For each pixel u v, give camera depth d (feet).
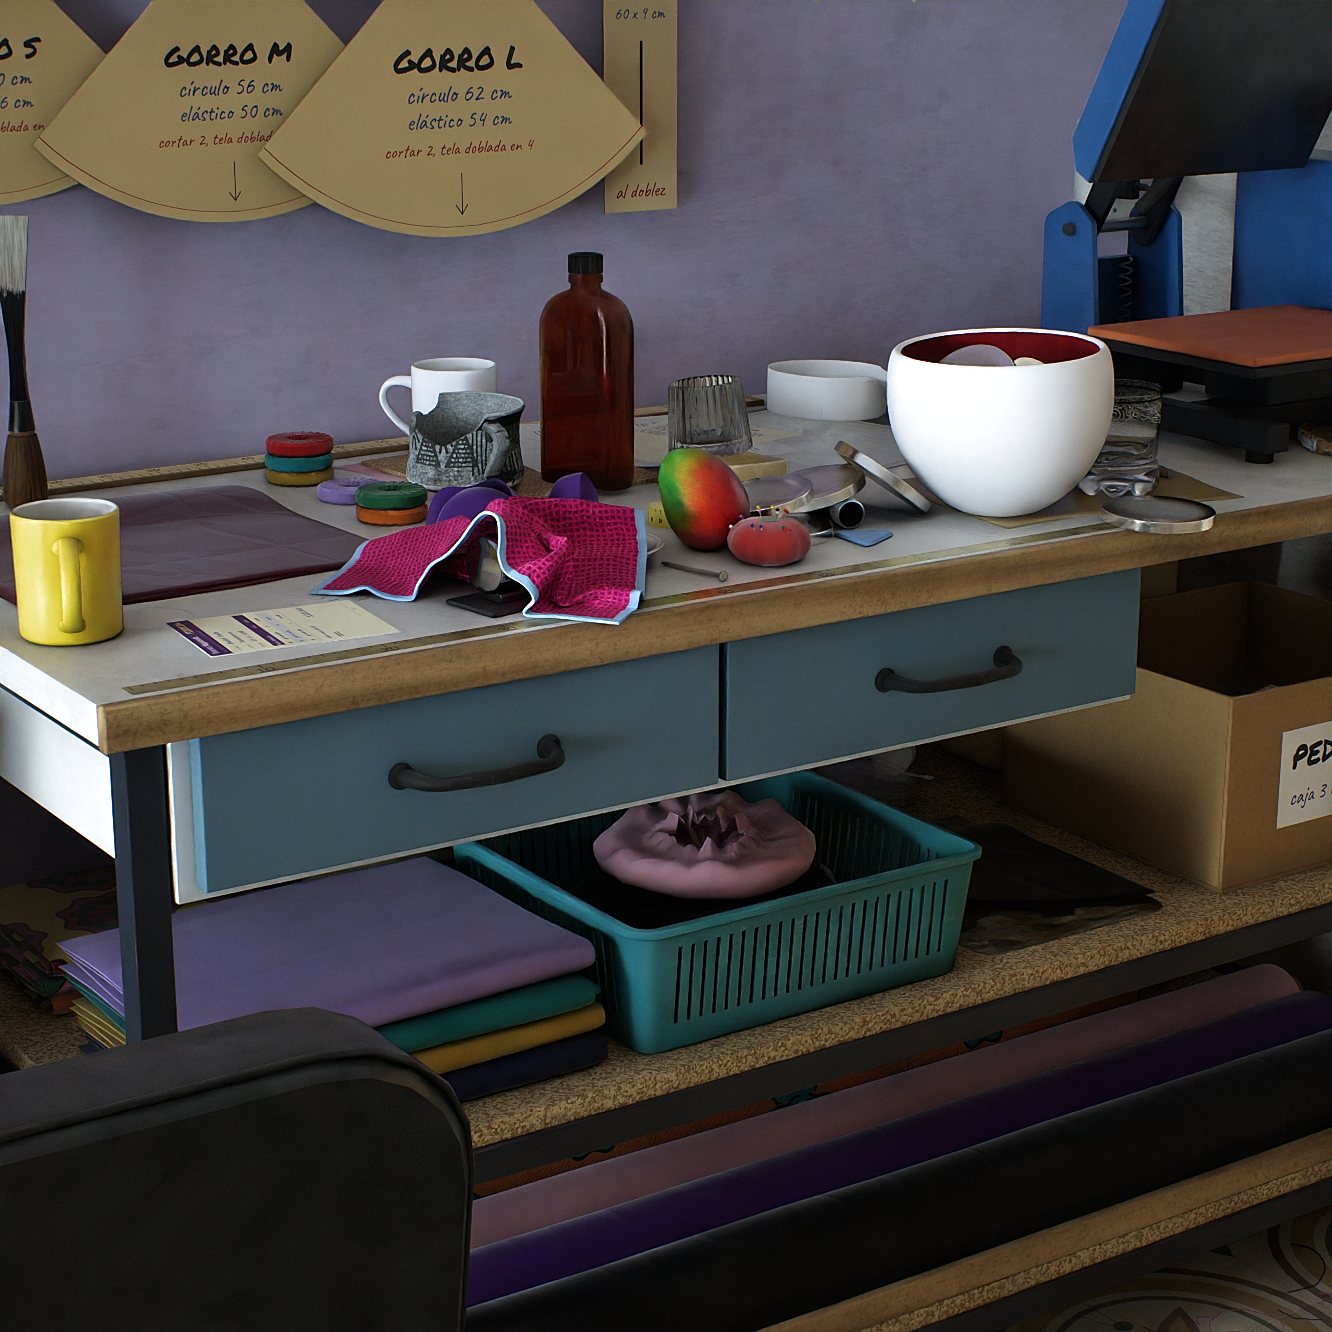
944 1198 8.274
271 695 6.264
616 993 7.522
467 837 6.724
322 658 6.422
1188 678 9.930
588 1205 8.381
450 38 8.583
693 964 7.461
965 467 7.666
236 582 7.107
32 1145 3.166
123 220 8.356
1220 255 10.667
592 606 6.853
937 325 10.282
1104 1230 8.558
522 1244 7.951
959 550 7.480
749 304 9.767
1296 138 9.291
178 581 7.083
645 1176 8.517
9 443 7.922
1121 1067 9.177
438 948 7.302
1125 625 7.847
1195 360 8.653
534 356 9.308
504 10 8.668
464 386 8.356
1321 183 9.458
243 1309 3.426
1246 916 8.593
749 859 7.866
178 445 8.636
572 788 6.869
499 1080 7.218
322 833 6.484
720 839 8.165
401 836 6.612
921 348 8.036
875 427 9.179
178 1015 6.866
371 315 8.918
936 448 7.682
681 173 9.473
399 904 7.624
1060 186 10.469
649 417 9.271
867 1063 7.783
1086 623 7.756
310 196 8.437
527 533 6.856
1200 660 9.944
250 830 6.371
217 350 8.636
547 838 8.383
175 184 8.238
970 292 10.336
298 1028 3.444
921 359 8.063
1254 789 8.672
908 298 10.173
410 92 8.548
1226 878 8.695
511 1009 7.192
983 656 7.560
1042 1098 8.967
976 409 7.570
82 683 6.221
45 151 7.983
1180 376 9.829
